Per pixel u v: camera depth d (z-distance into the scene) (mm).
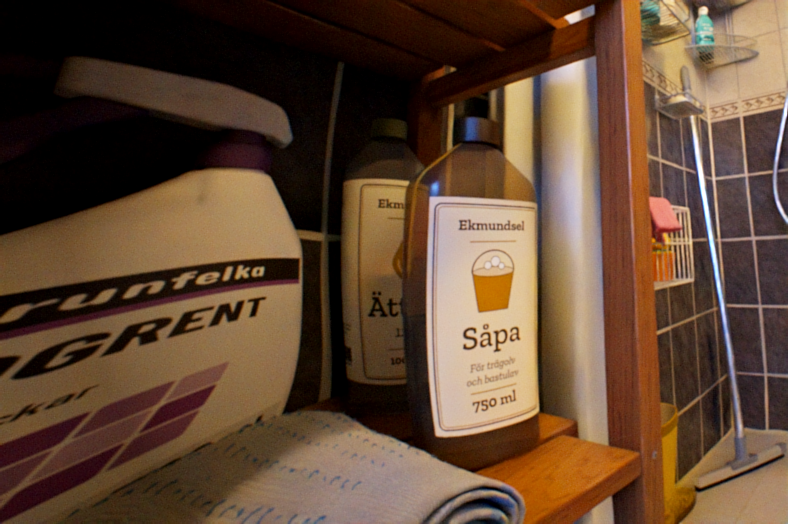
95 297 230
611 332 302
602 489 233
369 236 341
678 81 1255
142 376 235
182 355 239
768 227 1293
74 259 231
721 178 1395
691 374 1056
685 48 1318
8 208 285
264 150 277
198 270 242
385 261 343
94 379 230
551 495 211
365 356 320
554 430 316
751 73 1393
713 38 1341
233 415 250
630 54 339
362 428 210
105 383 231
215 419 246
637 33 355
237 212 257
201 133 317
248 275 253
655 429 293
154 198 246
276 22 326
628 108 324
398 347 335
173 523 183
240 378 250
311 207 378
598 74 343
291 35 347
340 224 404
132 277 234
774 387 1214
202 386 243
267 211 269
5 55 245
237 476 190
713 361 1189
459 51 421
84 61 249
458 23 370
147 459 238
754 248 1307
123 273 233
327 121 404
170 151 308
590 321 499
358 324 325
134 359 234
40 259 229
